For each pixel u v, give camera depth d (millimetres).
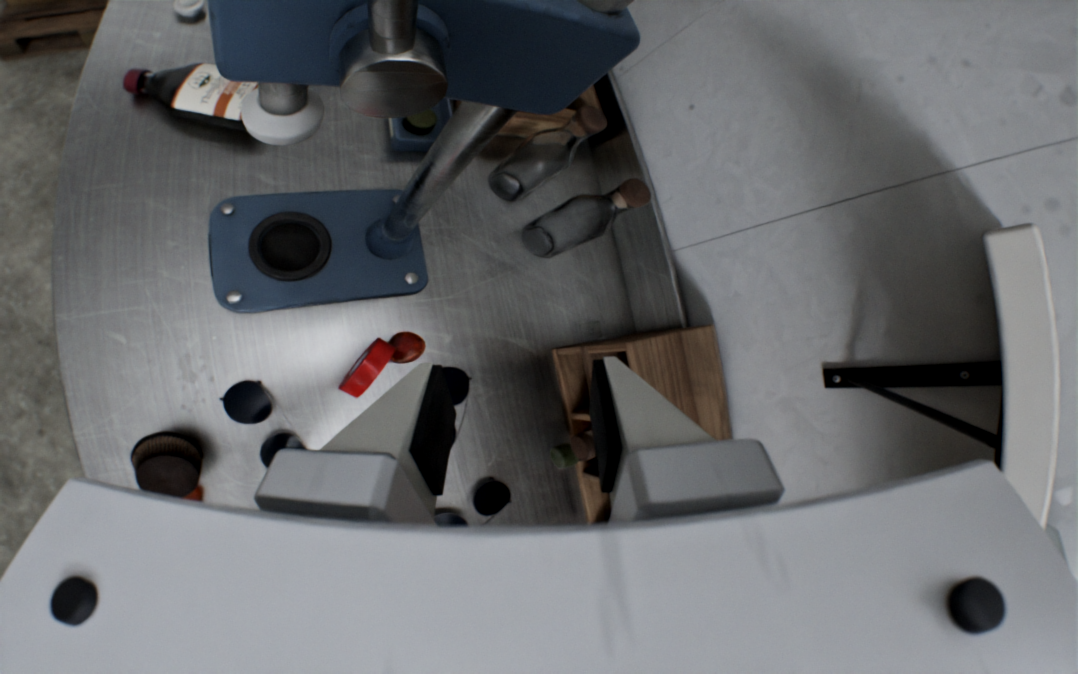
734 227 441
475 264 486
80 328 276
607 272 583
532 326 513
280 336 374
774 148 373
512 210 520
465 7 103
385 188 442
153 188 319
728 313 472
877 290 317
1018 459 92
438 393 78
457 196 485
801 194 362
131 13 288
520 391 495
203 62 341
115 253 298
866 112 281
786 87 338
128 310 302
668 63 452
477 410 466
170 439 277
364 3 92
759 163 393
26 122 722
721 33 375
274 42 98
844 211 329
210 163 349
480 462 459
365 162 433
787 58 325
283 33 95
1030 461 87
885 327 315
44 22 626
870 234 312
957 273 250
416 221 346
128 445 287
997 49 163
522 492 479
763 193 399
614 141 552
